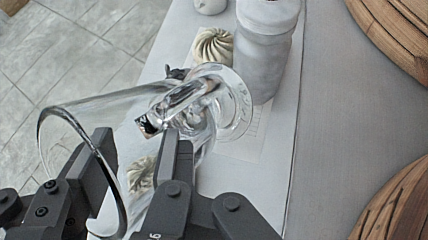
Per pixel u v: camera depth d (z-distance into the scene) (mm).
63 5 1660
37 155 1215
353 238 301
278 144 398
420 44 369
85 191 89
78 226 85
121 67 1407
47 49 1499
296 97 429
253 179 378
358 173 373
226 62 432
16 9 1671
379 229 252
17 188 1147
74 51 1473
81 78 1389
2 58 1501
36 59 1470
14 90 1385
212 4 480
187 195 81
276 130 407
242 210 76
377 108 415
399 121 404
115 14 1580
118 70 1399
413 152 381
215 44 420
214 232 76
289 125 410
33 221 67
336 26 488
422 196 216
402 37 391
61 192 78
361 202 356
